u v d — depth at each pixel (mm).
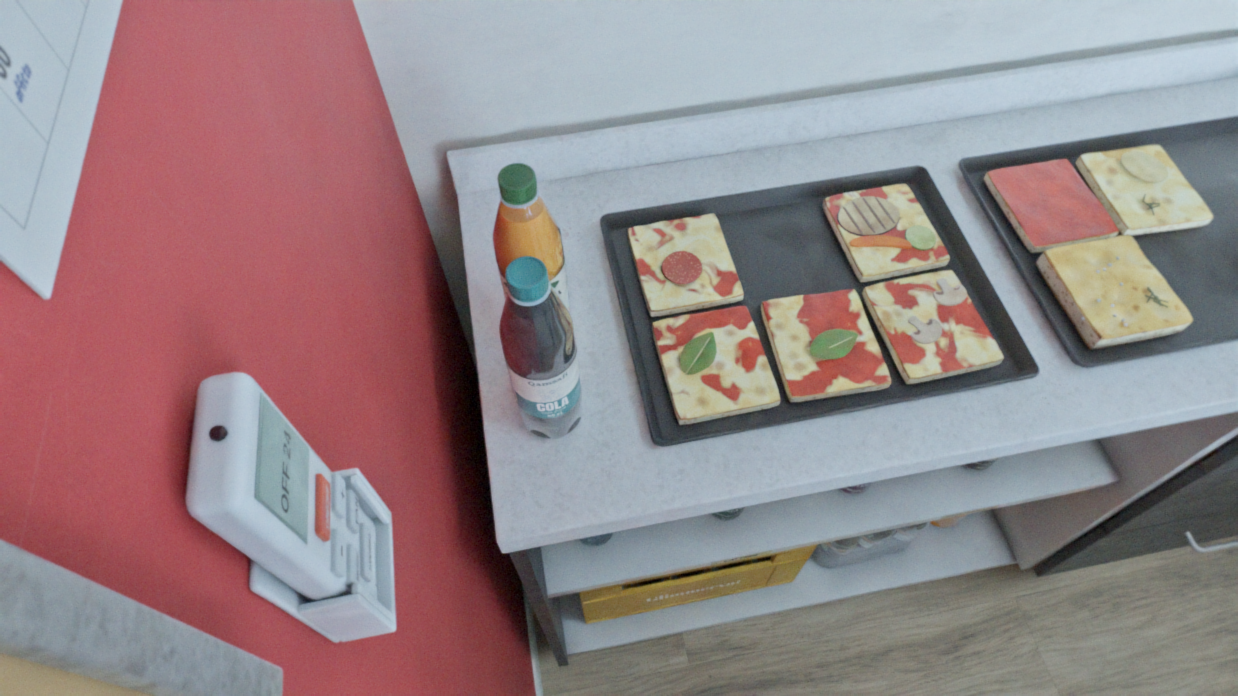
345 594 333
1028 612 1535
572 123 916
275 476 269
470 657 760
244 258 343
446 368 949
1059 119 989
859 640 1510
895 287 829
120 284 237
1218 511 1251
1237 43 974
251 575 290
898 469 749
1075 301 807
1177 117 988
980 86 950
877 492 1146
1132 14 942
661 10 811
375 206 671
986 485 1150
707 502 724
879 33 892
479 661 812
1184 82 1016
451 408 932
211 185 321
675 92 907
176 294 273
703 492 727
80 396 208
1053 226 874
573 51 832
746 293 848
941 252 853
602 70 860
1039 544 1388
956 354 785
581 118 912
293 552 282
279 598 306
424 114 864
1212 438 980
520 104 878
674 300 824
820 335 790
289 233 415
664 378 792
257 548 269
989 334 796
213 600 261
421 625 569
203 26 342
